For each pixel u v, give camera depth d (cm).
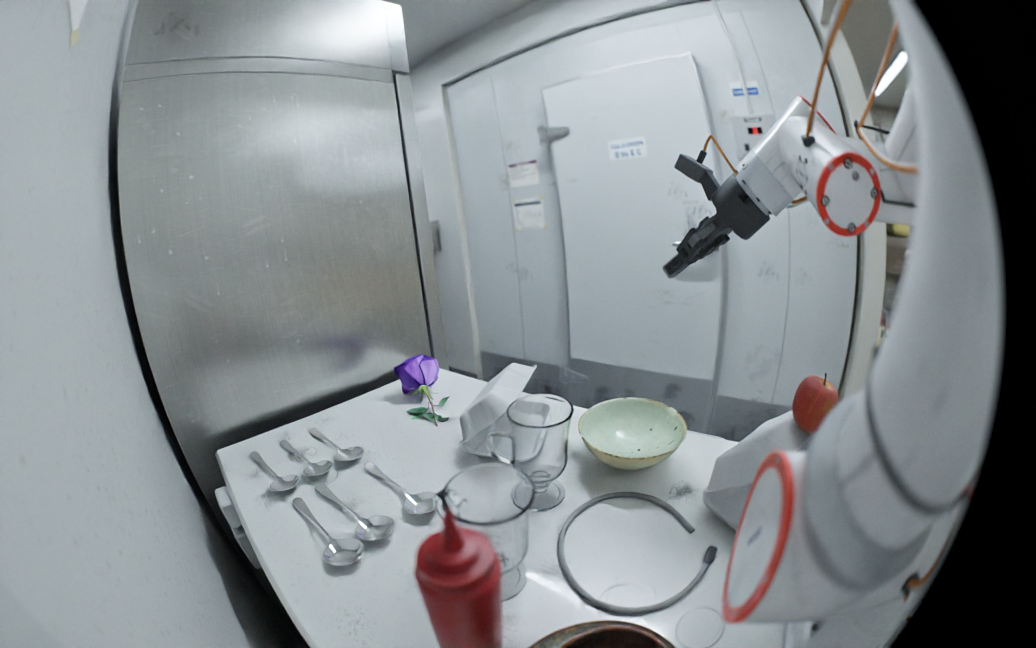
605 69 137.3
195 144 56.6
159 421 56.6
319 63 71.3
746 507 16.2
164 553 23.8
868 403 5.7
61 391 16.2
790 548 7.9
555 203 193.0
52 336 16.8
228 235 64.1
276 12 61.0
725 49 94.2
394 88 87.7
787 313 107.7
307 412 78.4
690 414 147.0
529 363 235.7
